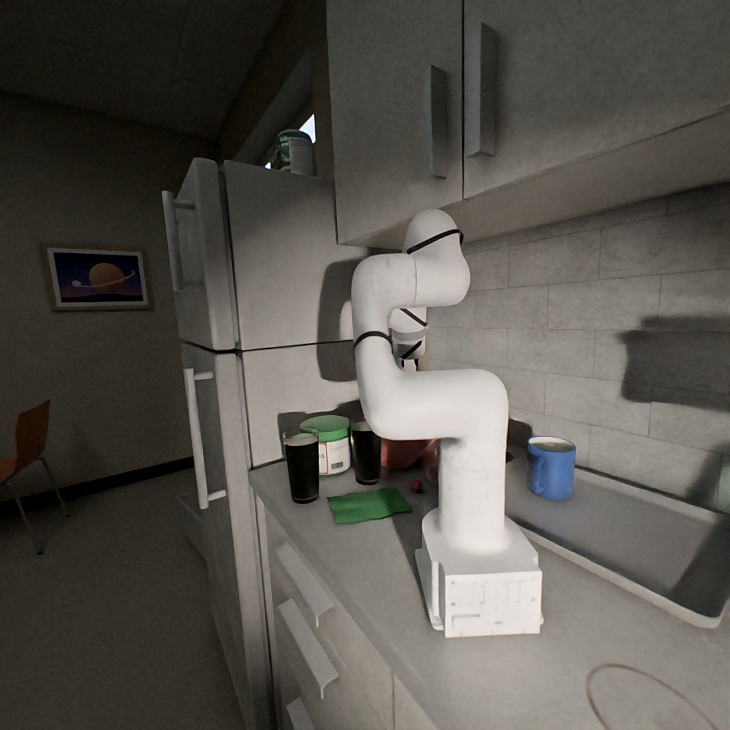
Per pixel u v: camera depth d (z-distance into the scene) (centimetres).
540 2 43.7
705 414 59.3
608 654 36.1
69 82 212.1
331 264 93.5
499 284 88.6
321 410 96.2
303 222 87.9
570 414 77.8
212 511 109.7
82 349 251.5
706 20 32.3
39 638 143.1
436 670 35.2
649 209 62.3
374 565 50.1
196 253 82.0
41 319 237.6
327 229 91.8
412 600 43.8
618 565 47.7
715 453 58.9
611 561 48.5
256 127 215.4
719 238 55.5
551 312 78.6
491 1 48.9
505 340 89.0
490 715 31.1
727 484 58.1
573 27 41.1
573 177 48.9
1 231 222.9
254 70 205.1
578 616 40.6
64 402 248.8
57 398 246.4
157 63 199.6
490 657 36.3
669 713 30.7
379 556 51.9
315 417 87.9
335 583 48.4
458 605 38.1
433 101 55.8
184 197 86.2
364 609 42.8
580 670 34.6
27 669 130.4
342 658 56.8
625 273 66.3
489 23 49.5
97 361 257.1
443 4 55.4
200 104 239.6
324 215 91.0
